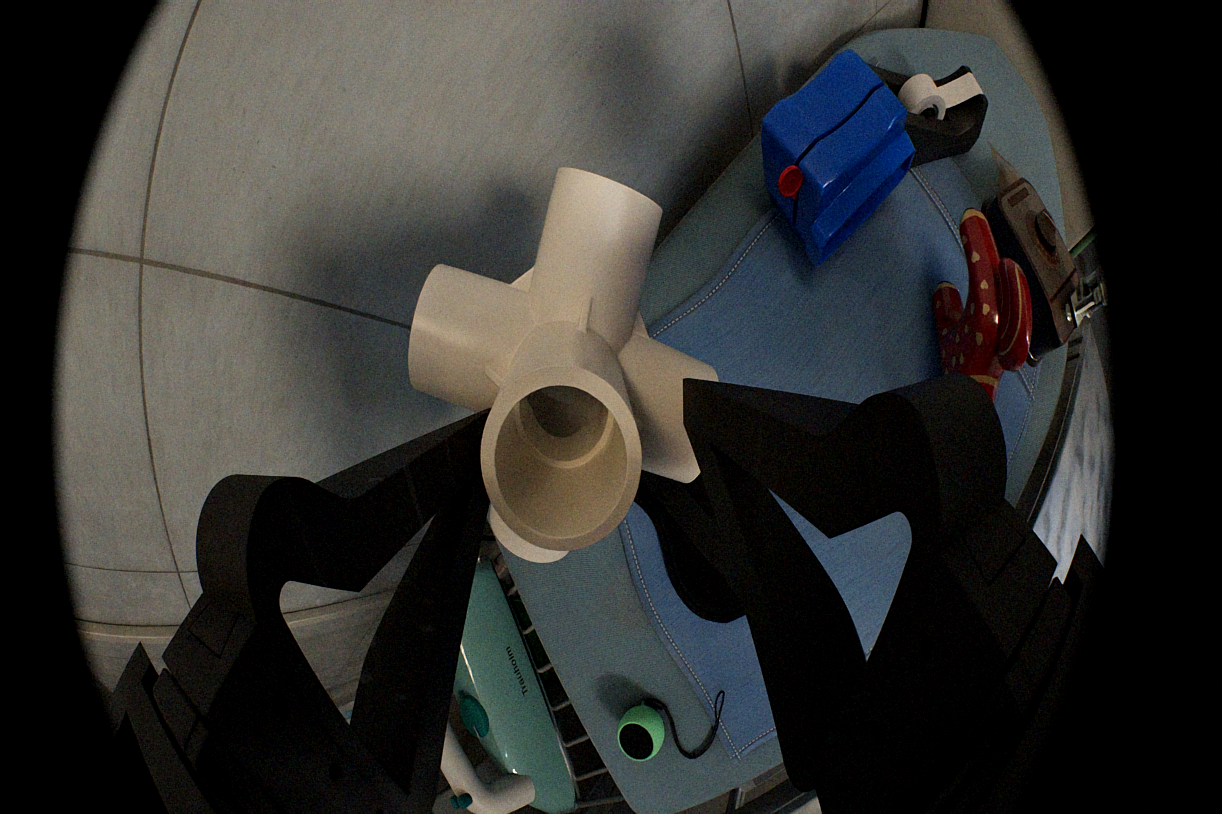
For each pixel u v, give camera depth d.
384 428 0.278
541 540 0.072
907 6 0.175
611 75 0.179
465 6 0.108
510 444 0.080
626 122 0.212
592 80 0.176
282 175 0.104
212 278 0.098
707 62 0.199
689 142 0.256
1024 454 0.110
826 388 0.228
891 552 0.190
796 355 0.241
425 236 0.189
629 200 0.079
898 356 0.195
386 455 0.062
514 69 0.147
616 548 0.312
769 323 0.252
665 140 0.242
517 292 0.096
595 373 0.062
